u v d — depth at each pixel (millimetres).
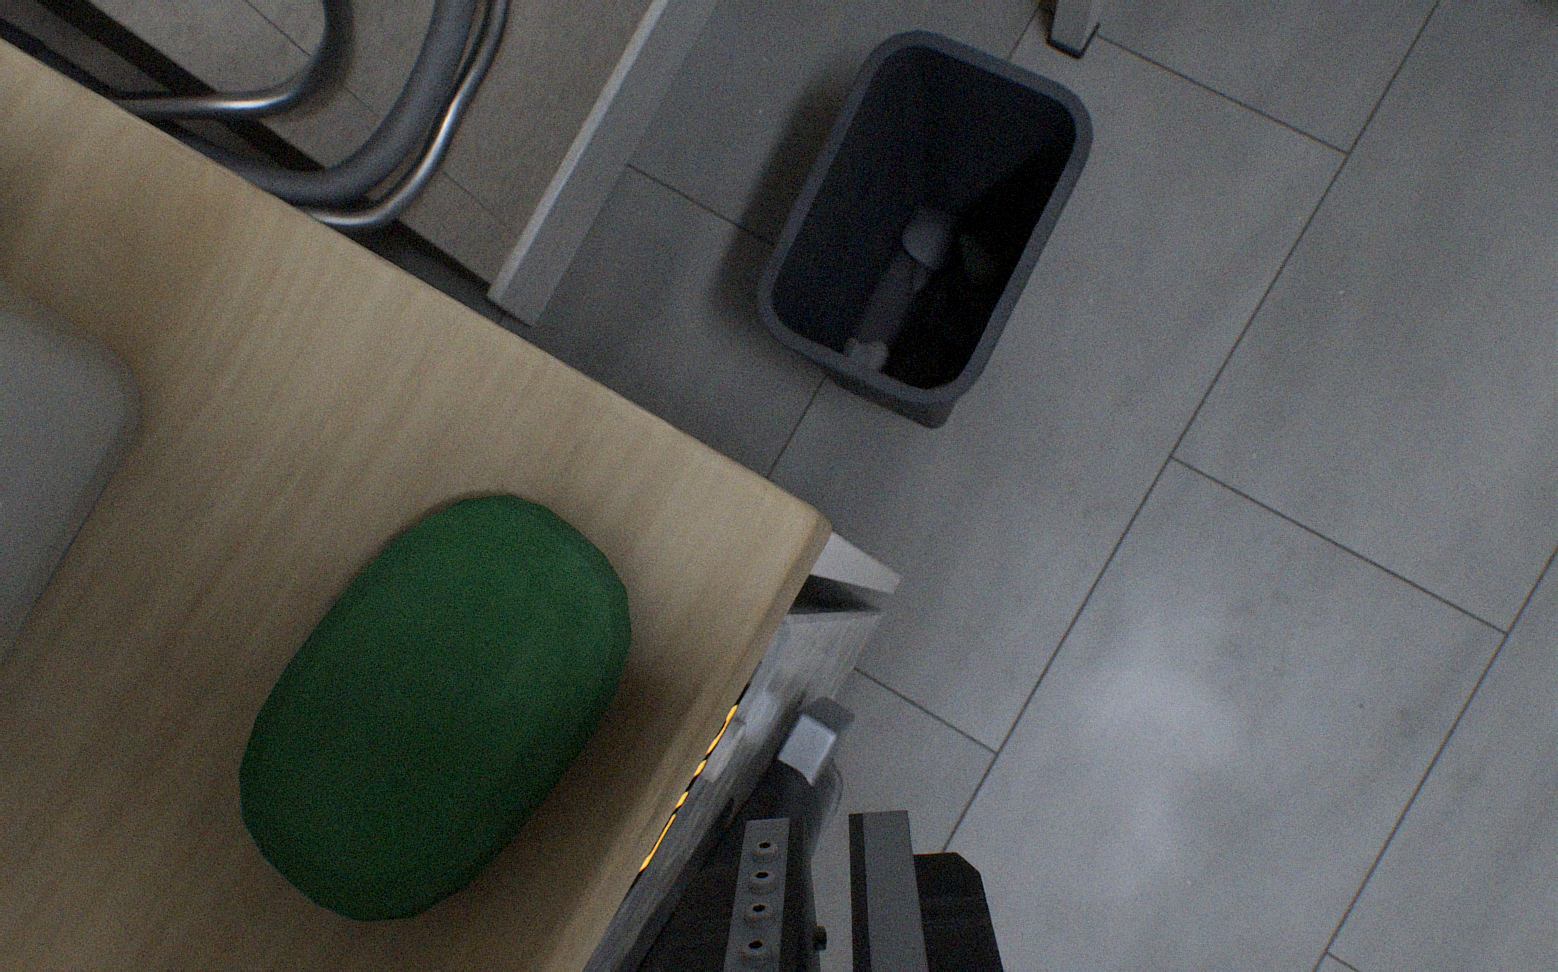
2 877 273
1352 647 1103
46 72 290
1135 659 1126
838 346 1158
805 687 694
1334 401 1123
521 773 235
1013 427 1159
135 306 281
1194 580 1125
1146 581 1131
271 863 244
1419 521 1104
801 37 1220
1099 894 1113
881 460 1173
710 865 592
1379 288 1126
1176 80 1167
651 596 259
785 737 677
